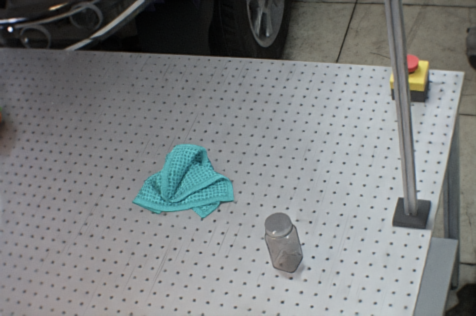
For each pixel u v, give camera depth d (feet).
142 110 5.751
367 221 4.651
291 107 5.461
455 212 6.229
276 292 4.431
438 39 9.447
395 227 4.579
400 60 3.754
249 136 5.344
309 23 10.147
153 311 4.502
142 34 8.348
